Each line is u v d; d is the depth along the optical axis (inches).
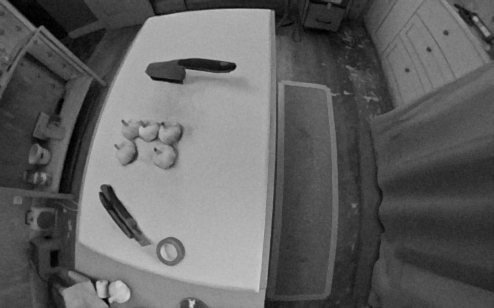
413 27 31.37
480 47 13.87
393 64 43.36
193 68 13.99
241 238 13.15
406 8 31.73
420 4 26.05
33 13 46.65
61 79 46.13
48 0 41.12
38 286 29.38
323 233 38.39
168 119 16.40
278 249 37.93
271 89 16.89
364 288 31.56
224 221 13.59
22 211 31.47
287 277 35.73
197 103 16.75
